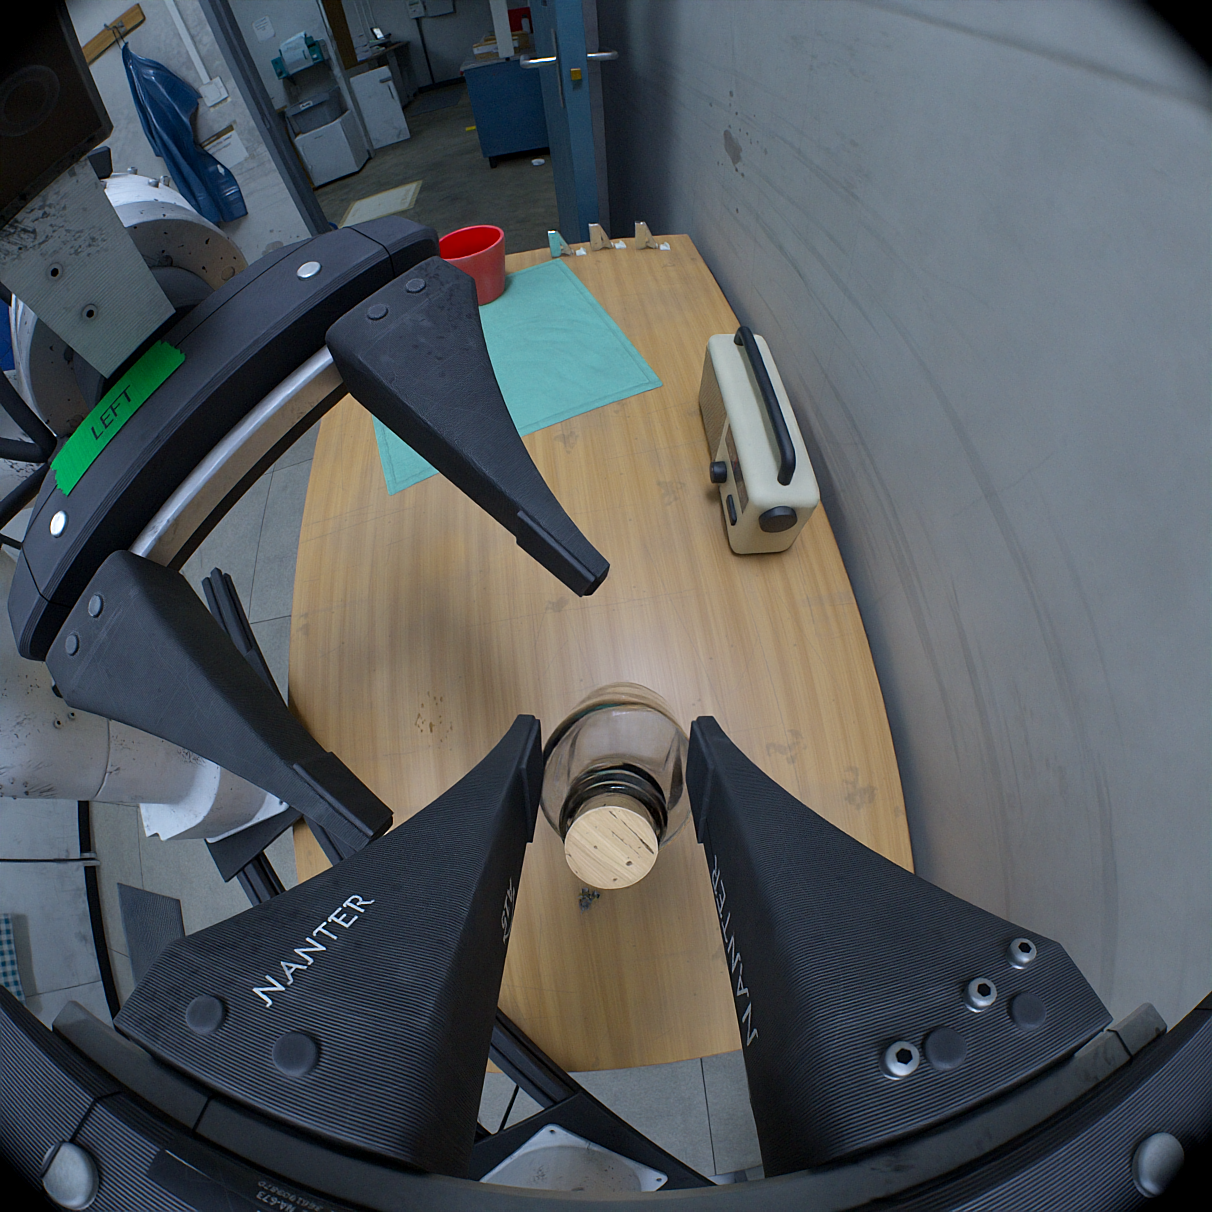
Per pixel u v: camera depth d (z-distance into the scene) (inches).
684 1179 8.45
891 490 14.07
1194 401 3.28
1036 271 5.75
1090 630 6.73
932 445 11.39
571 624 17.18
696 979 12.67
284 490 55.89
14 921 20.18
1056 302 5.60
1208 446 3.23
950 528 11.38
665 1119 28.88
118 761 8.31
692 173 22.80
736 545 16.74
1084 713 6.92
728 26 11.06
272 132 32.55
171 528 2.99
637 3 17.63
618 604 17.32
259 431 3.28
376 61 97.71
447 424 3.20
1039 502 7.82
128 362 2.55
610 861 2.74
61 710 6.85
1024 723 8.96
